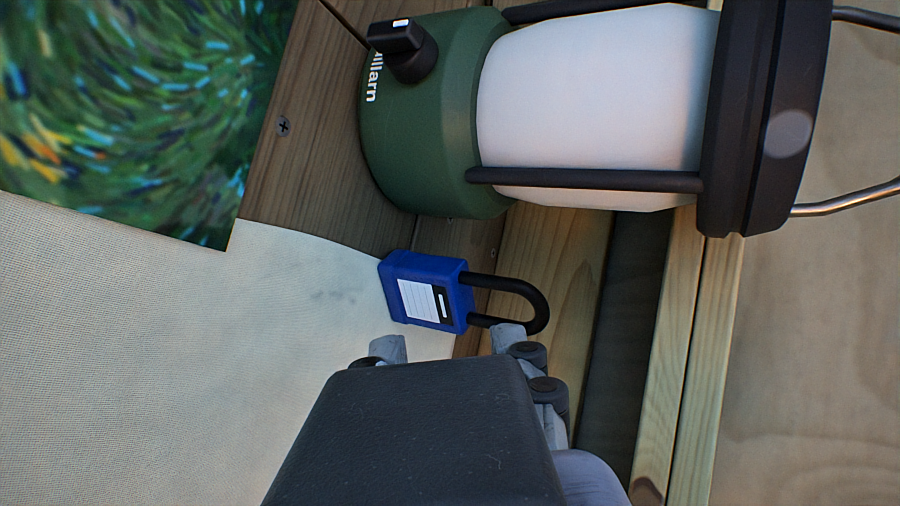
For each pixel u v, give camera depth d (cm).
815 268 30.0
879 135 30.0
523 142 19.8
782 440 28.9
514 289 22.4
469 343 37.4
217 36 16.1
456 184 21.9
